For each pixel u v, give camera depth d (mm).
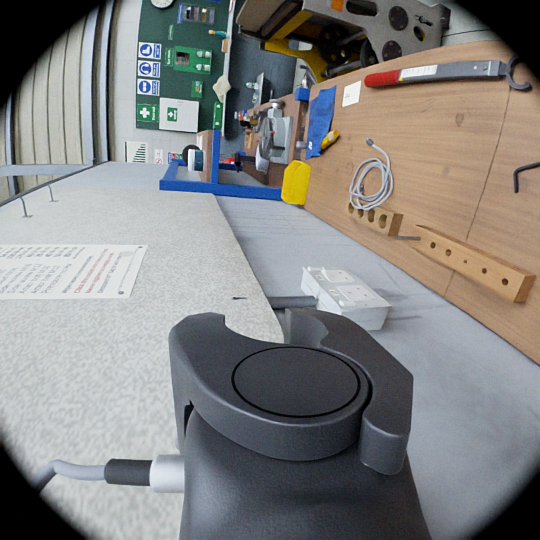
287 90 3646
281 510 51
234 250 594
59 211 700
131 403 230
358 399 72
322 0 1161
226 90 3169
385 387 77
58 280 388
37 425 191
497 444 256
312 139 1068
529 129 378
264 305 406
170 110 3225
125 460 79
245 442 68
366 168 786
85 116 3020
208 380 79
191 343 102
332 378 81
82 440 191
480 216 477
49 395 219
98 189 1001
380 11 1244
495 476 223
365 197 769
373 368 87
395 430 60
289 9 1316
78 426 200
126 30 2799
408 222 649
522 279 379
